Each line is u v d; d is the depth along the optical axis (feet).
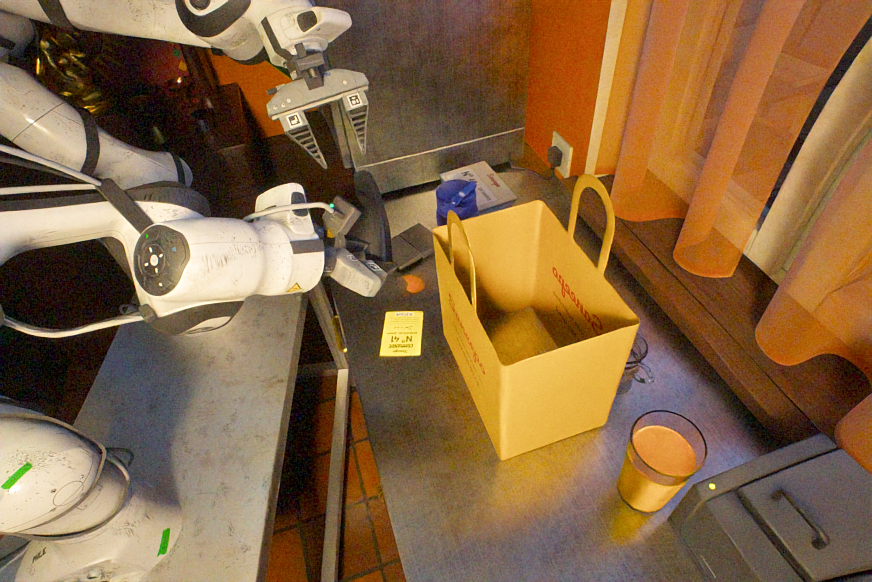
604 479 2.389
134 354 3.857
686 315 2.807
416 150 3.818
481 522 2.291
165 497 2.969
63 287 5.319
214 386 3.612
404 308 3.200
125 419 3.469
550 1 3.432
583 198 3.576
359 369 2.901
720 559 1.901
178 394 3.584
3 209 1.546
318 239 1.956
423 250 3.486
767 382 2.491
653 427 2.151
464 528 2.278
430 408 2.700
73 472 1.994
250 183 5.199
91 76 5.275
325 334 5.307
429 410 2.692
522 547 2.209
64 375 6.554
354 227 3.787
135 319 1.741
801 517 1.830
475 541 2.238
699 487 1.935
